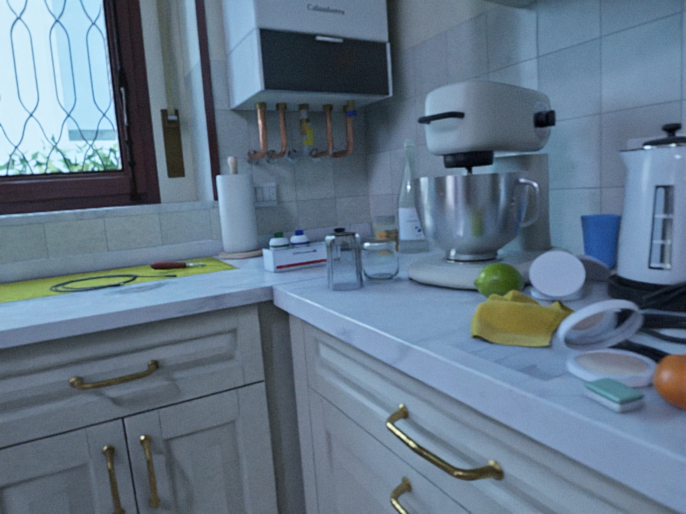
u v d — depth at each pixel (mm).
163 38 1529
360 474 758
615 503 360
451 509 548
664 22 800
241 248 1343
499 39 1120
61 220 1247
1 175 1377
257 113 1489
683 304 568
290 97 1316
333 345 777
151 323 837
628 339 494
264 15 1178
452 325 588
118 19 1472
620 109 890
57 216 1241
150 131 1565
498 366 449
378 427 678
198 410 894
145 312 812
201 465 907
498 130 777
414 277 837
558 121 1011
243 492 963
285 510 1031
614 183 920
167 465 875
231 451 941
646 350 438
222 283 976
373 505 725
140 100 1541
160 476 868
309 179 1600
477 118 747
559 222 1041
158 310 822
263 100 1331
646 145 605
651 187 598
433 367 497
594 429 336
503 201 745
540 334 526
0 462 738
